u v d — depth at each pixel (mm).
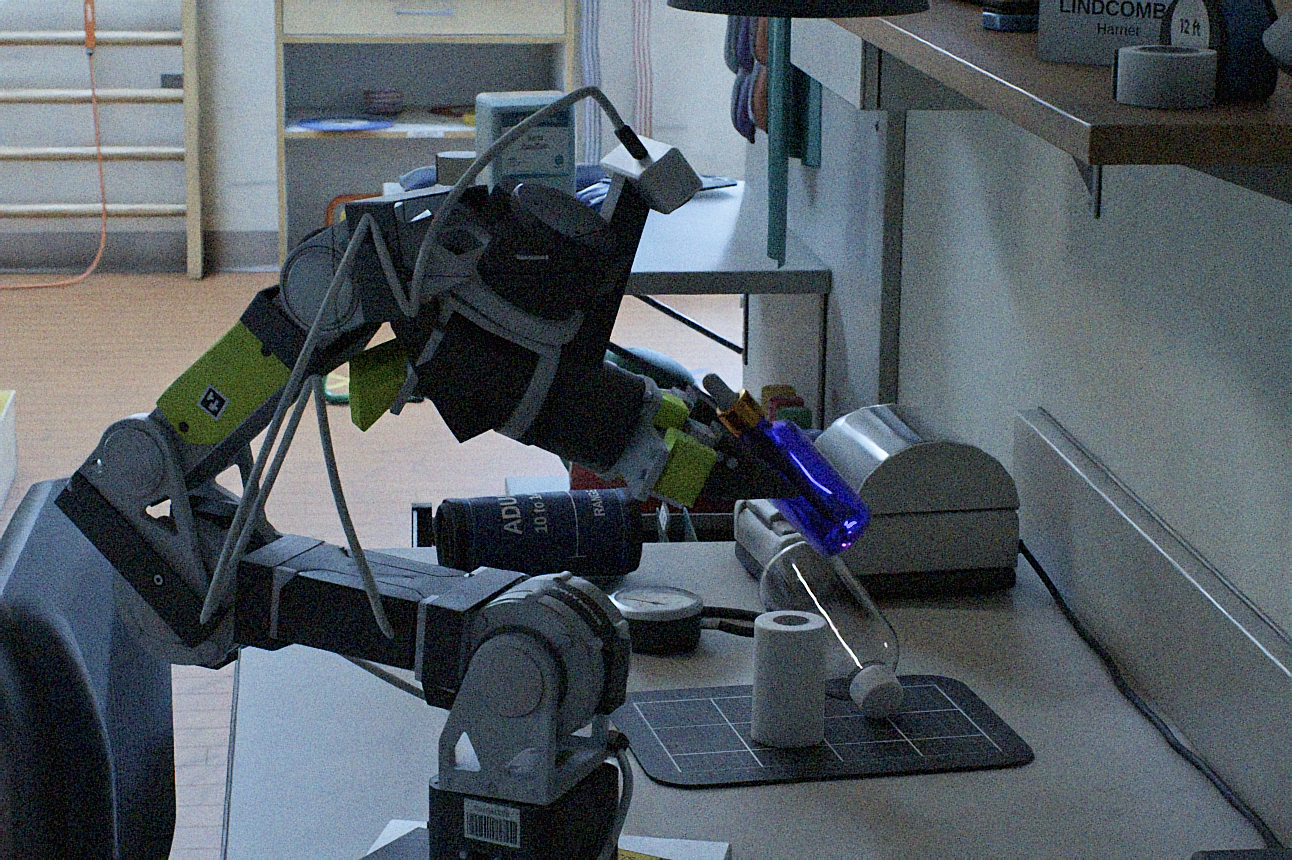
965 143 2535
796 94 2913
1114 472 2077
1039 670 1969
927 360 2706
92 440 5730
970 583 2131
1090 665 1981
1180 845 1661
